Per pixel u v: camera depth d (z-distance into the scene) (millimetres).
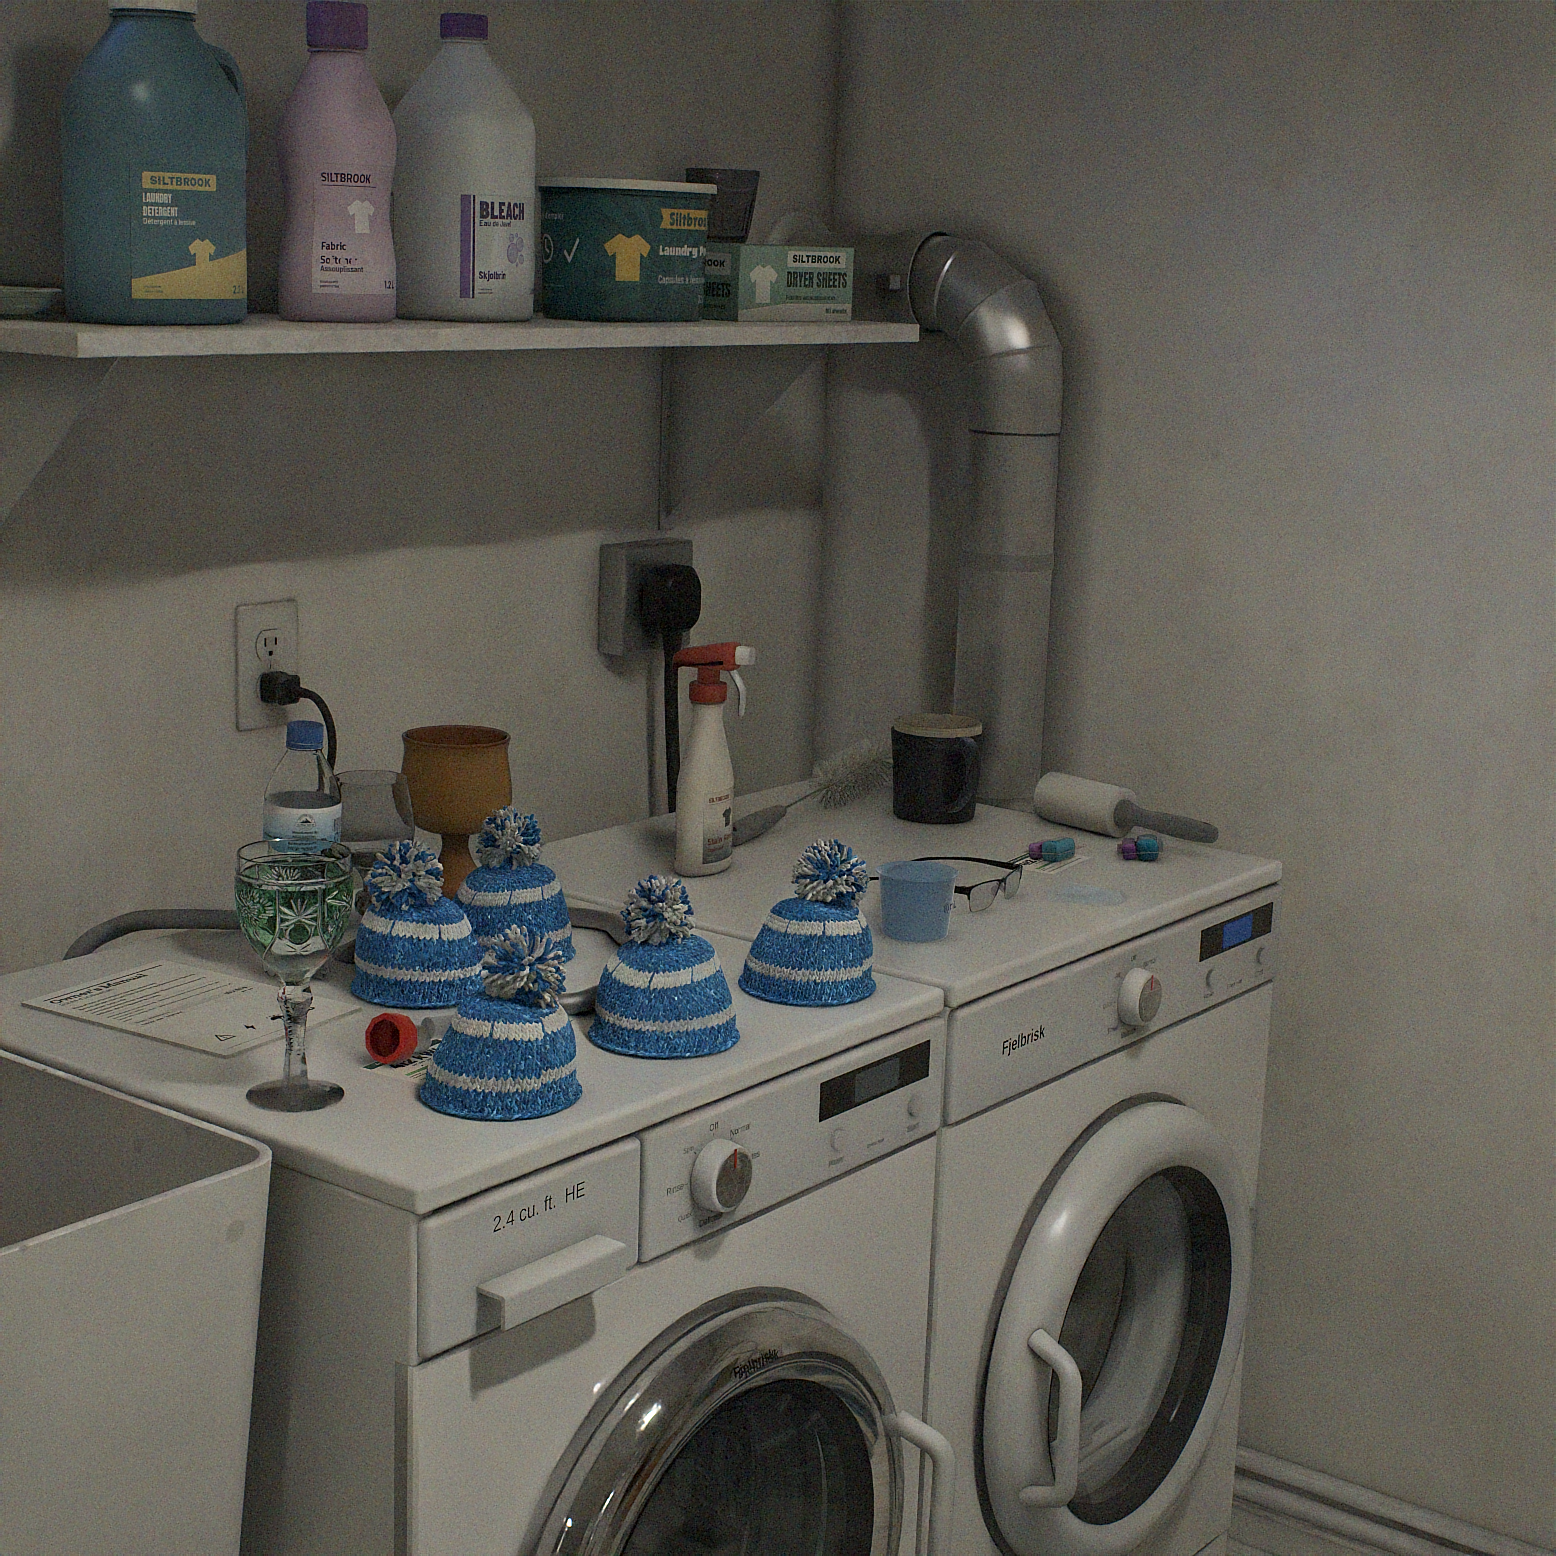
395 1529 1671
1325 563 2627
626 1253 1786
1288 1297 2782
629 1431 1777
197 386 2238
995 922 2282
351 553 2416
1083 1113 2302
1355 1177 2711
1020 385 2695
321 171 2102
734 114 2764
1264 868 2524
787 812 2686
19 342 1846
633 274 2368
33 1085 1777
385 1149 1670
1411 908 2626
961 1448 2219
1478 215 2476
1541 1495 2635
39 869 2184
